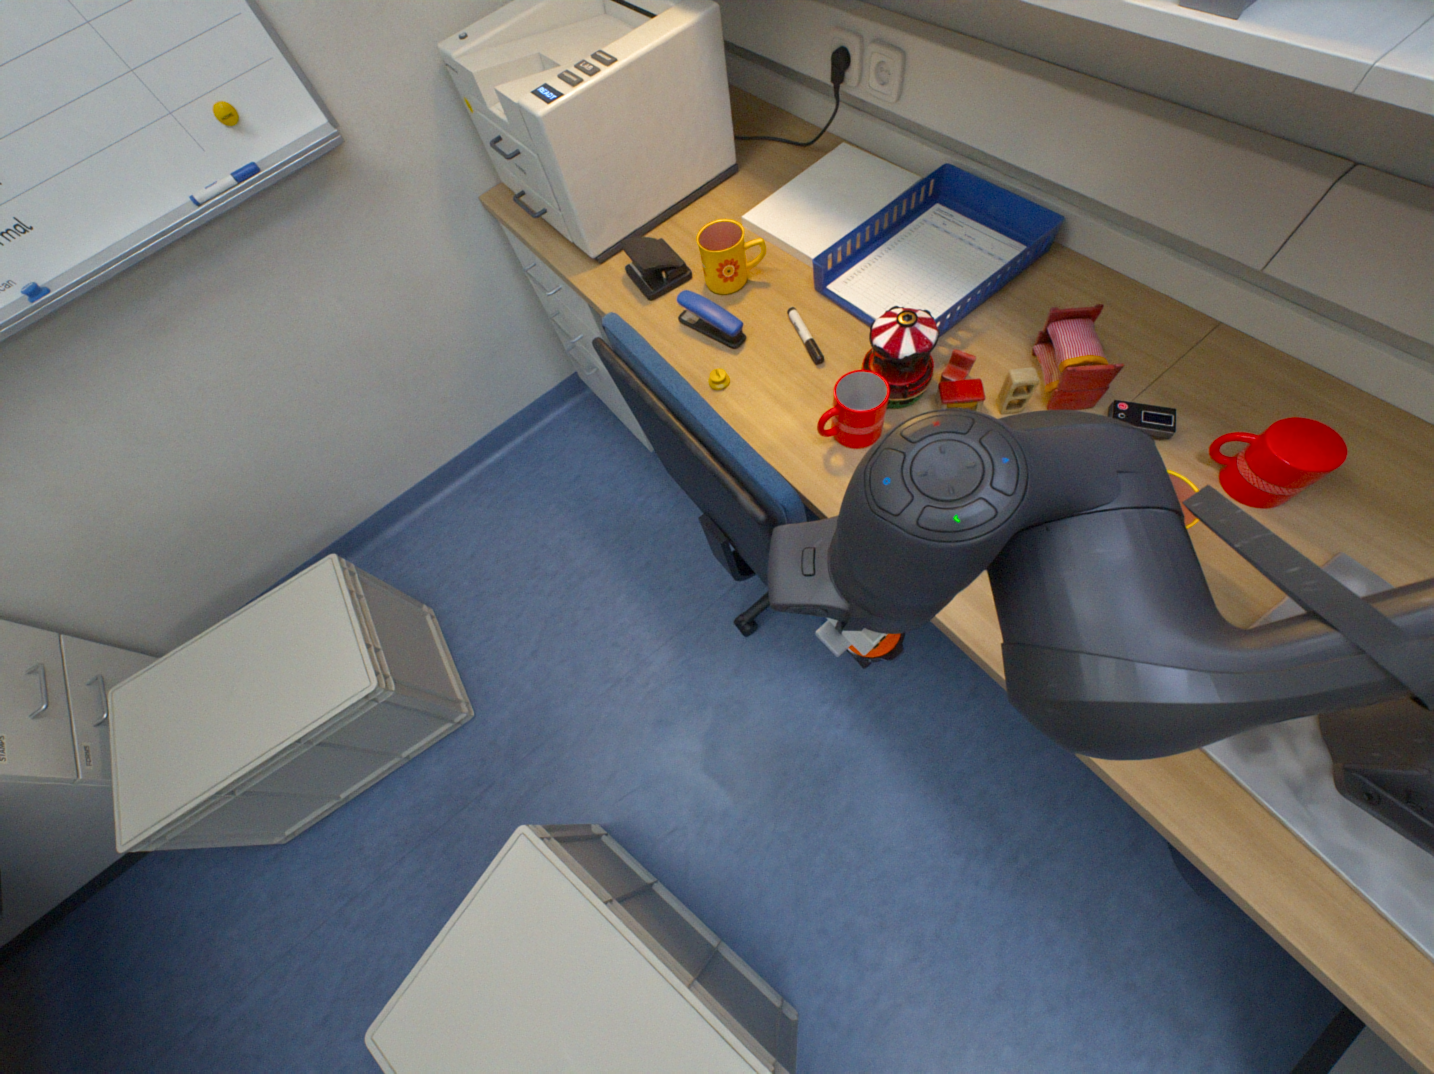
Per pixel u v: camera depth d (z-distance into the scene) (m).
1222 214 0.786
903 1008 1.167
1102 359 0.810
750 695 1.497
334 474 1.686
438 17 1.154
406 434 1.746
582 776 1.480
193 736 1.254
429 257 1.447
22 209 0.977
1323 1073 0.990
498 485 1.956
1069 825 1.254
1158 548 0.271
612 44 1.010
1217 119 0.758
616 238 1.196
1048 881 1.217
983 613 0.761
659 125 1.091
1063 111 0.862
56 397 1.181
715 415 0.702
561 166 1.029
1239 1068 1.048
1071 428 0.302
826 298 1.062
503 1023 0.923
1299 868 0.592
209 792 1.189
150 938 1.488
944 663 1.449
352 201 1.270
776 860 1.321
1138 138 0.808
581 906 0.977
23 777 1.182
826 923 1.252
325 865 1.493
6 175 0.943
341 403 1.558
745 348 1.042
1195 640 0.250
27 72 0.889
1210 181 0.774
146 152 1.022
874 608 0.367
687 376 1.036
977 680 1.418
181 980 1.429
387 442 1.724
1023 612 0.297
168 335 1.227
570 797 1.462
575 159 1.036
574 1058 0.887
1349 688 0.217
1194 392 0.849
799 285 1.089
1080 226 0.974
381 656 1.329
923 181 1.068
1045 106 0.878
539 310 1.744
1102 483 0.278
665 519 1.780
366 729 1.356
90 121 0.959
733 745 1.449
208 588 1.680
